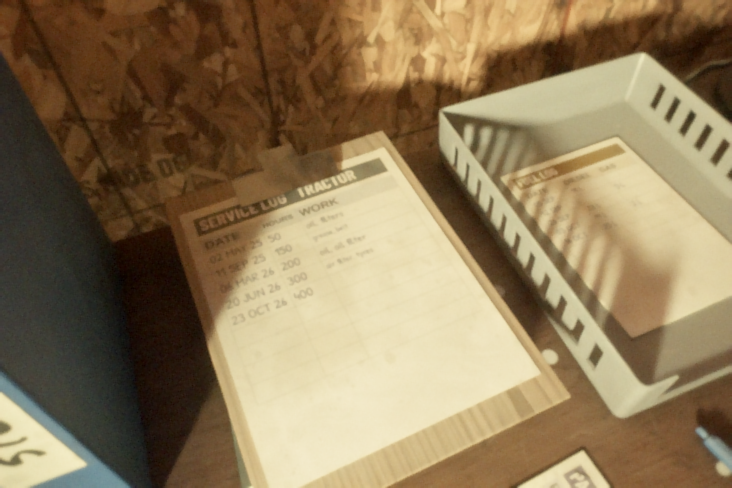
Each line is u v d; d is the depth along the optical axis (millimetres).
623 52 874
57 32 557
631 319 515
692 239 568
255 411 428
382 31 691
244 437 417
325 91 724
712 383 483
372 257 511
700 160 626
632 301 526
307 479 397
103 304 471
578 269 549
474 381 438
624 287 536
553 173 627
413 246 518
